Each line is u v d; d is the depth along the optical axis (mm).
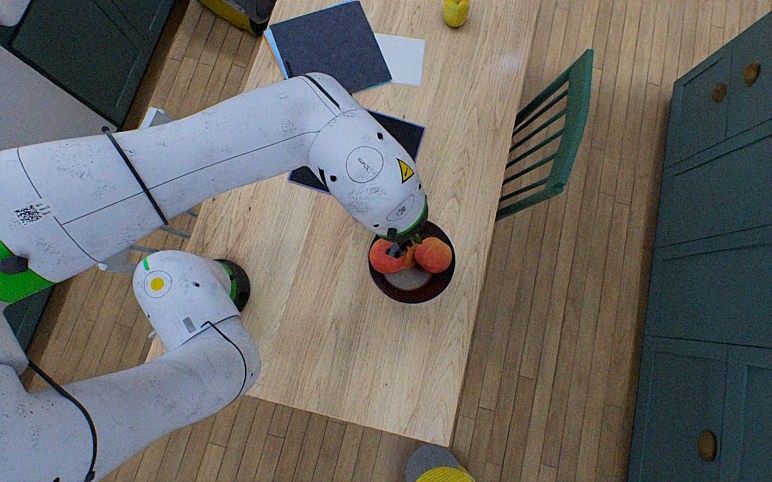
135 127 1716
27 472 255
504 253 1680
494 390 1569
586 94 856
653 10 1953
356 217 426
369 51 987
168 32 1812
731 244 1251
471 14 1031
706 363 1239
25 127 1217
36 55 1194
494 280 1655
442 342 865
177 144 351
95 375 1514
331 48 985
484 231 918
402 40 1006
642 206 1749
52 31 1232
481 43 1015
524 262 1676
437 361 857
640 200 1755
